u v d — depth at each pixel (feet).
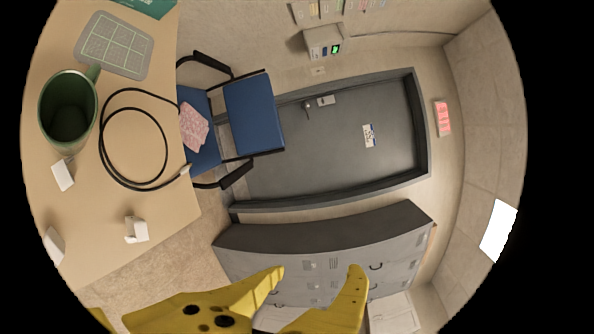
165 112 0.902
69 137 0.236
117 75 0.527
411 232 1.921
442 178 2.642
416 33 2.070
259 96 2.635
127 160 0.569
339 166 4.155
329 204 3.749
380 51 3.136
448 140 2.558
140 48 0.671
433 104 2.662
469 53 1.238
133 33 0.588
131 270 1.170
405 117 3.465
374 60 3.223
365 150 3.912
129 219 0.426
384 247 2.112
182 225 0.805
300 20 1.908
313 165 4.374
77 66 0.250
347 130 4.045
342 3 1.555
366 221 3.033
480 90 1.239
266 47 2.663
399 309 1.707
